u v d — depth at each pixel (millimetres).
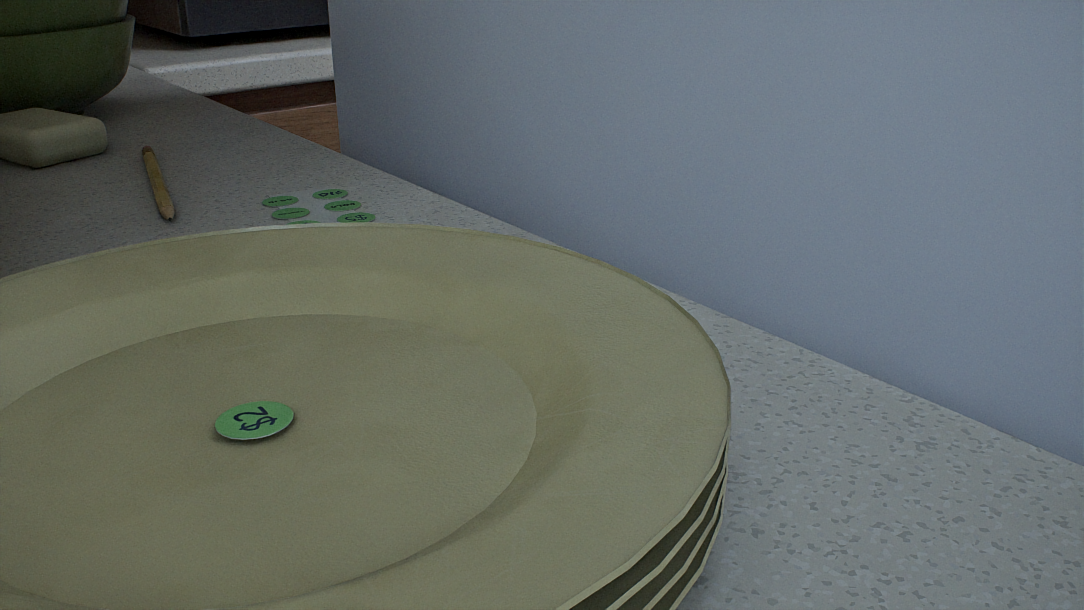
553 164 569
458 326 288
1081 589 214
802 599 214
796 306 444
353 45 741
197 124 706
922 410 292
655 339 250
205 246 324
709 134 462
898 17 367
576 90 536
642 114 497
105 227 476
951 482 256
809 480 258
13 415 244
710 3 442
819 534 236
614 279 288
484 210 644
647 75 487
